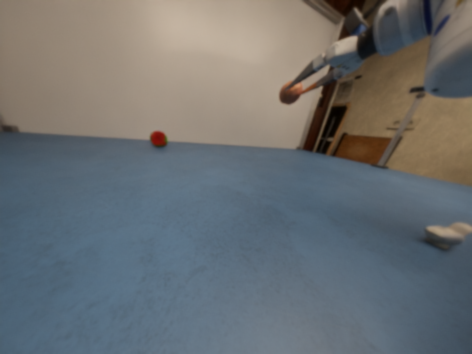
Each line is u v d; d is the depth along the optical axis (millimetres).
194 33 675
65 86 585
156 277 105
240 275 114
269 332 83
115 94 654
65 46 543
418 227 215
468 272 143
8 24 478
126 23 580
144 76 668
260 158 622
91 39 561
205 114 846
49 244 121
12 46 499
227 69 793
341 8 1055
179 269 113
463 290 123
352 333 87
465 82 167
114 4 548
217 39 720
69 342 71
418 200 331
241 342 78
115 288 96
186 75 731
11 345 68
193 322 84
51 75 559
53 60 546
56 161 310
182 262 119
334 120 1513
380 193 348
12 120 567
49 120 606
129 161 369
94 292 92
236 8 699
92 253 118
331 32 946
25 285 92
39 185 209
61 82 576
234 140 993
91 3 526
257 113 977
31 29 500
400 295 113
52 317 79
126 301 90
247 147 965
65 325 77
